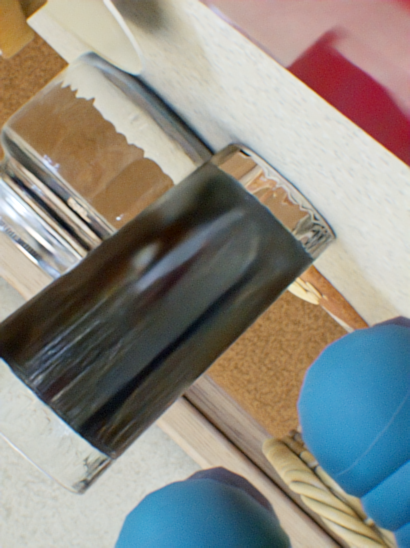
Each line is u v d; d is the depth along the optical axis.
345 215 0.475
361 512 0.529
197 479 0.107
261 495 0.110
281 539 0.104
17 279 1.239
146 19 0.465
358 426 0.098
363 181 0.401
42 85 1.227
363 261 0.529
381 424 0.097
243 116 0.472
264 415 1.248
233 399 1.254
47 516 1.333
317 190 0.478
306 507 1.270
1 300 1.328
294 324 1.239
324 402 0.100
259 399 1.245
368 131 0.178
